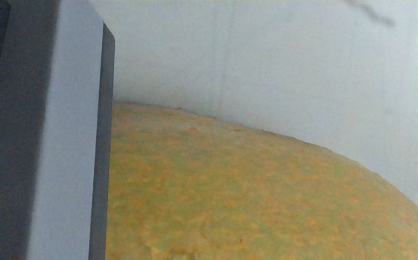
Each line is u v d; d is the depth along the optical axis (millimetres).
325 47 107
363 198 91
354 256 85
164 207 81
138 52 108
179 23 107
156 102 111
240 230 82
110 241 79
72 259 61
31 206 60
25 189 61
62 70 73
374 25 105
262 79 109
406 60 107
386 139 111
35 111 68
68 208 64
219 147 88
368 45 106
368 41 106
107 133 75
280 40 107
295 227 84
